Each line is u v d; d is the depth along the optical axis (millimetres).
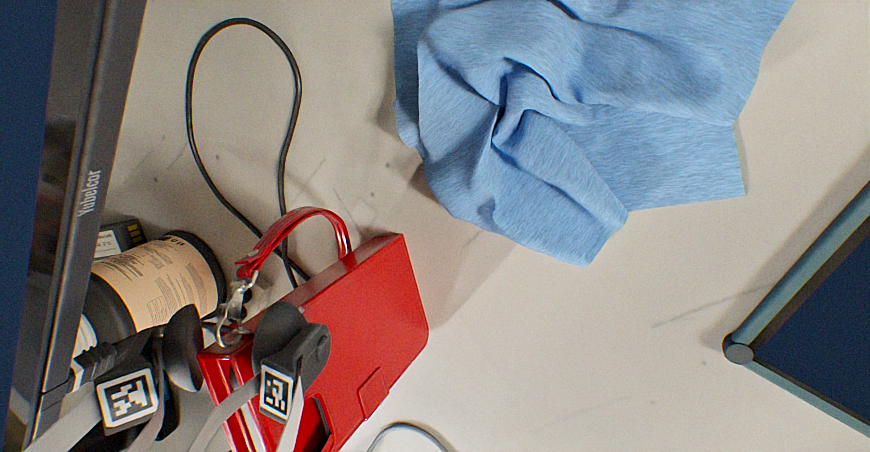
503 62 268
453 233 341
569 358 332
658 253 288
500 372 359
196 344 251
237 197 418
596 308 314
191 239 449
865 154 235
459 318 360
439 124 292
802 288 253
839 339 253
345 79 340
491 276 339
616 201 274
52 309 199
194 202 443
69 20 130
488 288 342
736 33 238
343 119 351
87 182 171
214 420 183
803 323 258
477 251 337
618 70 259
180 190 446
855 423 263
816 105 237
